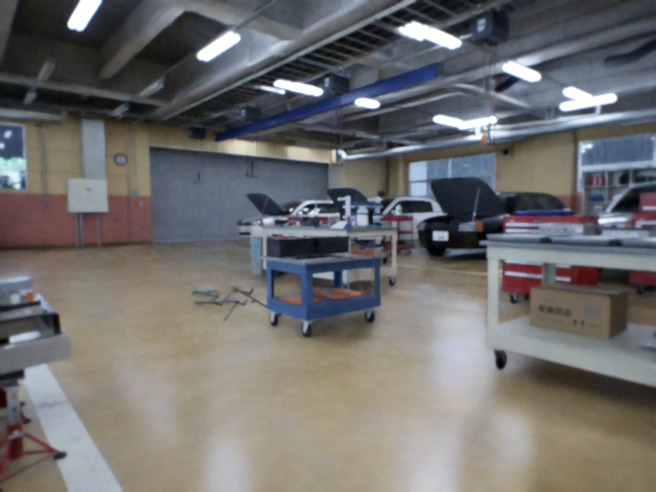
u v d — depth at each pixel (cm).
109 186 1305.3
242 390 221.6
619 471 151.4
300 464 155.8
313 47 730.8
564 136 1491.5
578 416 191.9
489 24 613.7
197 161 1588.1
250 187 1730.0
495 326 244.2
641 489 141.8
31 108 1118.8
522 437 174.0
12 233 1161.2
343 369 250.6
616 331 233.3
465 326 345.0
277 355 276.3
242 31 878.4
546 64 999.5
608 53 913.0
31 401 211.5
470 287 528.0
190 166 1571.1
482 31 622.1
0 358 147.4
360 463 156.2
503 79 1079.7
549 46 798.3
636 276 468.4
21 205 1170.9
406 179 2064.5
